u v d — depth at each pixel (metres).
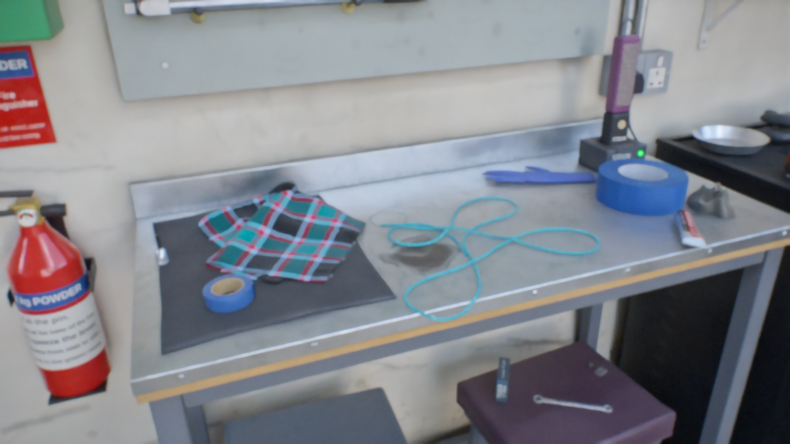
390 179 1.156
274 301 0.766
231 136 1.042
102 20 0.906
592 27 1.173
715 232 0.922
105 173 0.993
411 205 1.041
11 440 1.118
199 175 1.028
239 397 1.261
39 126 0.928
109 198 1.010
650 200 0.967
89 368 0.993
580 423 1.164
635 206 0.979
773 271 0.997
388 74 1.063
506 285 0.795
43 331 0.936
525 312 0.838
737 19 1.337
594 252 0.872
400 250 0.891
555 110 1.260
